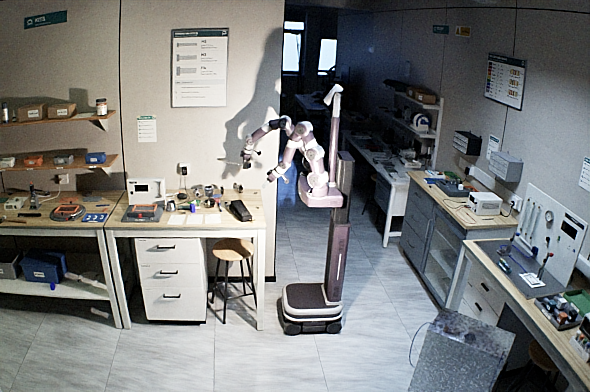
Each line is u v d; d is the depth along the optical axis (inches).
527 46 108.21
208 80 118.94
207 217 113.00
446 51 163.20
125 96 117.54
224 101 122.11
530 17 103.76
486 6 127.51
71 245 134.32
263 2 111.96
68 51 108.77
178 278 114.97
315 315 120.21
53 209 111.99
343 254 115.80
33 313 117.87
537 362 77.56
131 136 122.74
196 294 117.77
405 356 114.64
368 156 193.92
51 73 110.45
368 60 271.17
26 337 106.58
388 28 229.65
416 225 153.56
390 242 180.79
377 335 123.73
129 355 108.23
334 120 104.68
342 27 334.77
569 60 89.79
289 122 111.86
